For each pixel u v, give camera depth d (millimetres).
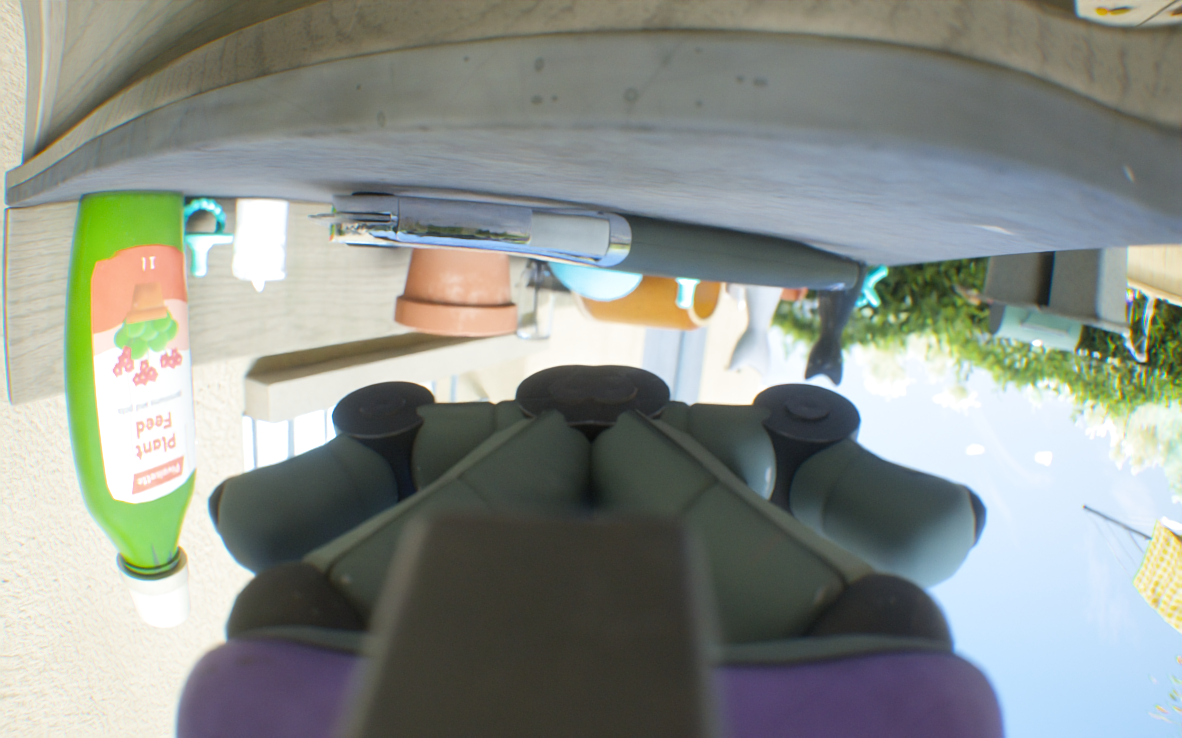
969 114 51
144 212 265
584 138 76
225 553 557
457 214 199
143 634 442
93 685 352
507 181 156
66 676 327
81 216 238
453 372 828
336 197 205
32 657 304
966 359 4234
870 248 293
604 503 80
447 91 75
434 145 94
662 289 567
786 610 56
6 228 228
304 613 53
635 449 79
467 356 853
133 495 275
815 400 88
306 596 55
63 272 291
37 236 256
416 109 77
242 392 563
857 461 77
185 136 101
